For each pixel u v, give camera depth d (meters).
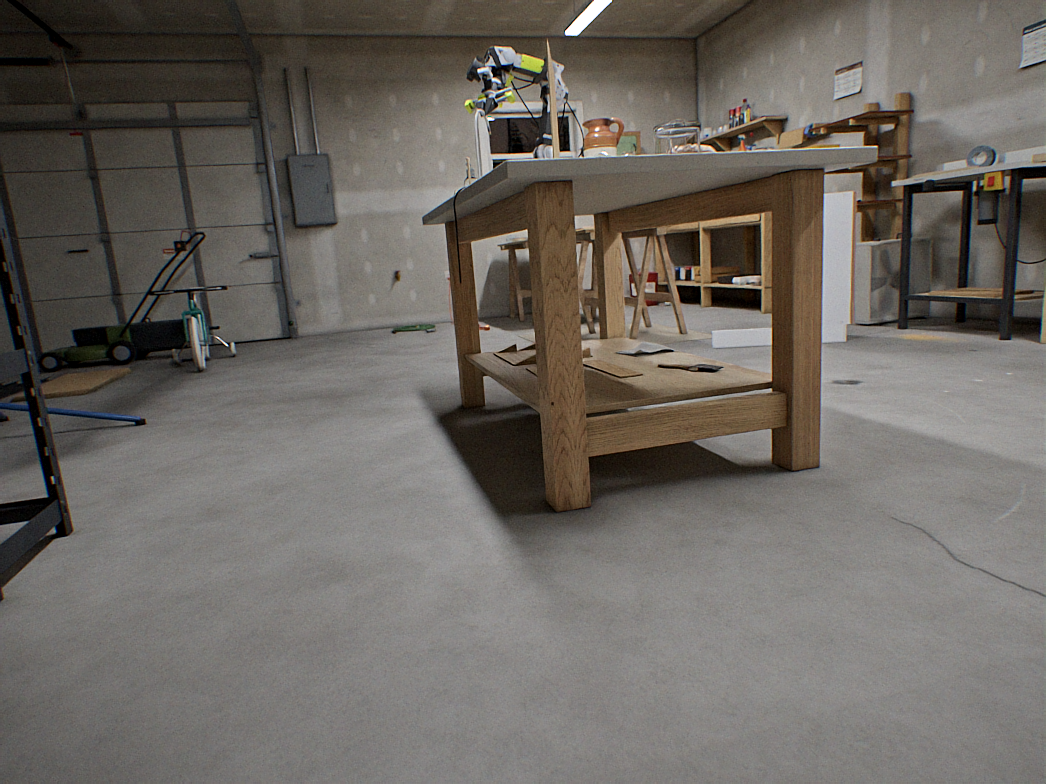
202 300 6.055
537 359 1.583
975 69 4.012
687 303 6.868
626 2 5.752
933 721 0.829
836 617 1.068
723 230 6.846
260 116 5.971
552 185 1.445
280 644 1.110
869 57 4.770
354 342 5.559
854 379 2.772
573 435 1.560
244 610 1.232
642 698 0.911
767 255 5.324
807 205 1.617
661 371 2.042
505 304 6.865
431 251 6.578
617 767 0.793
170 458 2.334
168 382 4.109
